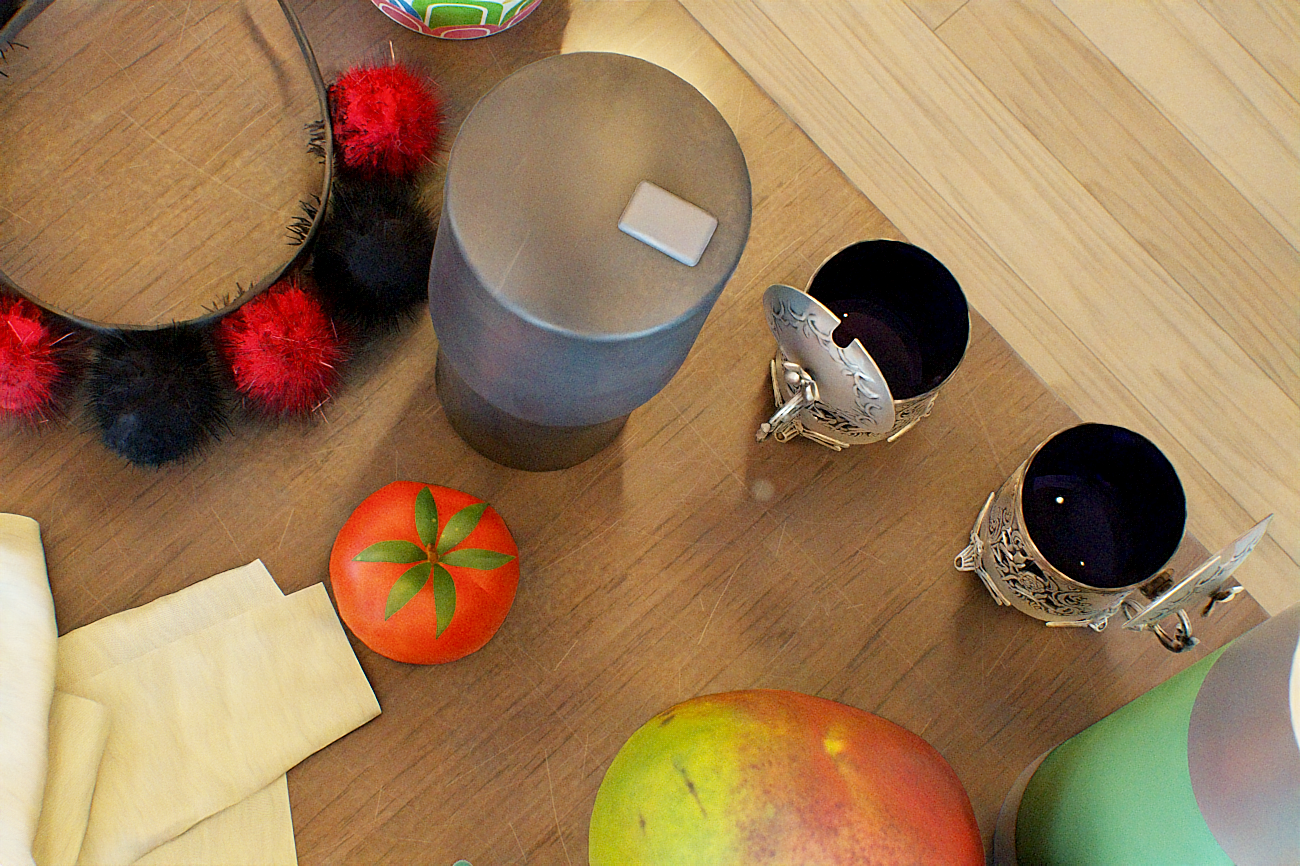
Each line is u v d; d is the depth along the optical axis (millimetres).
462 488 922
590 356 777
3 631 877
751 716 784
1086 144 2001
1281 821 679
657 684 913
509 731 902
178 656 888
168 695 885
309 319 889
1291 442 1960
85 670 882
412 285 907
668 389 941
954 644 931
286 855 880
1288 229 2005
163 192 935
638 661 914
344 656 898
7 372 874
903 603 932
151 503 906
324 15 961
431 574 870
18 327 874
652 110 779
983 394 956
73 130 937
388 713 898
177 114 943
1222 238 1995
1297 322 1986
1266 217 2005
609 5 977
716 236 771
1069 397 1945
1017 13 2022
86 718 872
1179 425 1951
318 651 898
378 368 929
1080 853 821
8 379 875
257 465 914
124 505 904
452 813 892
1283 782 668
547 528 922
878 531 938
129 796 873
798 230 963
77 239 926
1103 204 1990
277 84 951
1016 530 883
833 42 1995
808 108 1978
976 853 819
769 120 973
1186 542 952
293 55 955
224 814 880
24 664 869
